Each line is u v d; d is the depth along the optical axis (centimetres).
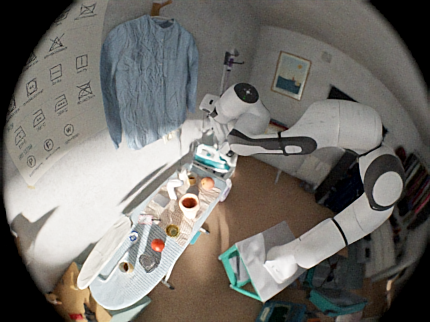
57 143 18.1
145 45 27.5
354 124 13.6
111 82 26.7
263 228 147.3
